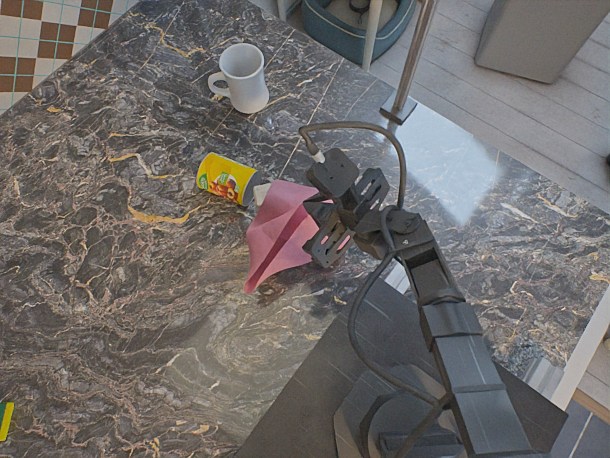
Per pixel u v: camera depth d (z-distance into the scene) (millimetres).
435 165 897
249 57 892
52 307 802
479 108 1972
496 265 818
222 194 830
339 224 559
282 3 1953
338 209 541
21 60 919
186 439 719
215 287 811
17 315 797
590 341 769
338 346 724
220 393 743
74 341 779
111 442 719
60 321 792
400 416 610
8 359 770
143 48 1020
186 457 709
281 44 1019
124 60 1008
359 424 671
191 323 787
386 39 2009
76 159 914
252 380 750
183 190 885
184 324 787
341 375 707
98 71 997
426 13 703
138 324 788
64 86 983
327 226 544
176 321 789
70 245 845
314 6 1956
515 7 1722
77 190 888
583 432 1493
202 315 792
